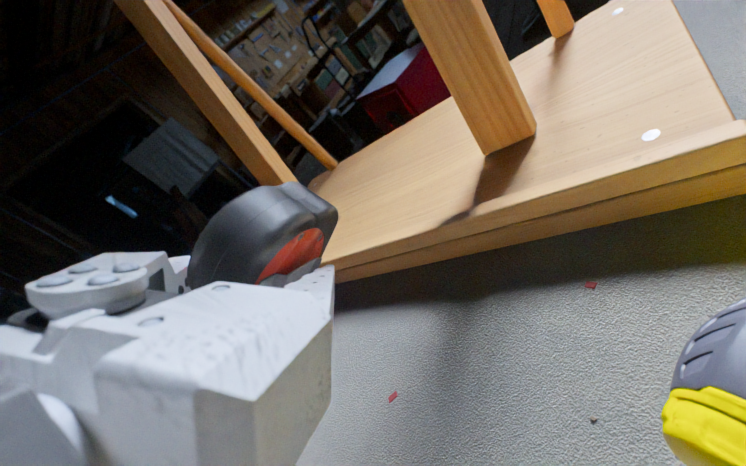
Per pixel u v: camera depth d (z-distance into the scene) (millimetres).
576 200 176
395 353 228
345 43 4719
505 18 3219
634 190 162
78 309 75
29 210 3398
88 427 56
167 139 4098
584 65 260
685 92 182
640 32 239
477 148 288
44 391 58
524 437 147
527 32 2523
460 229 221
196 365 53
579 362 151
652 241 163
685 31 211
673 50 207
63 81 3845
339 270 317
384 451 188
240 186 5071
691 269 145
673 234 158
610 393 137
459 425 169
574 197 175
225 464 53
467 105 249
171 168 4055
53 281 75
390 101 1239
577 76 257
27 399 51
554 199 180
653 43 223
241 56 5602
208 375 51
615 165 162
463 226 218
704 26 228
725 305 130
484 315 200
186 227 2013
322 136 3777
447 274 243
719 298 132
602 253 176
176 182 4058
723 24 218
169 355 55
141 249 9473
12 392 50
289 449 67
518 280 200
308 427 76
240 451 54
